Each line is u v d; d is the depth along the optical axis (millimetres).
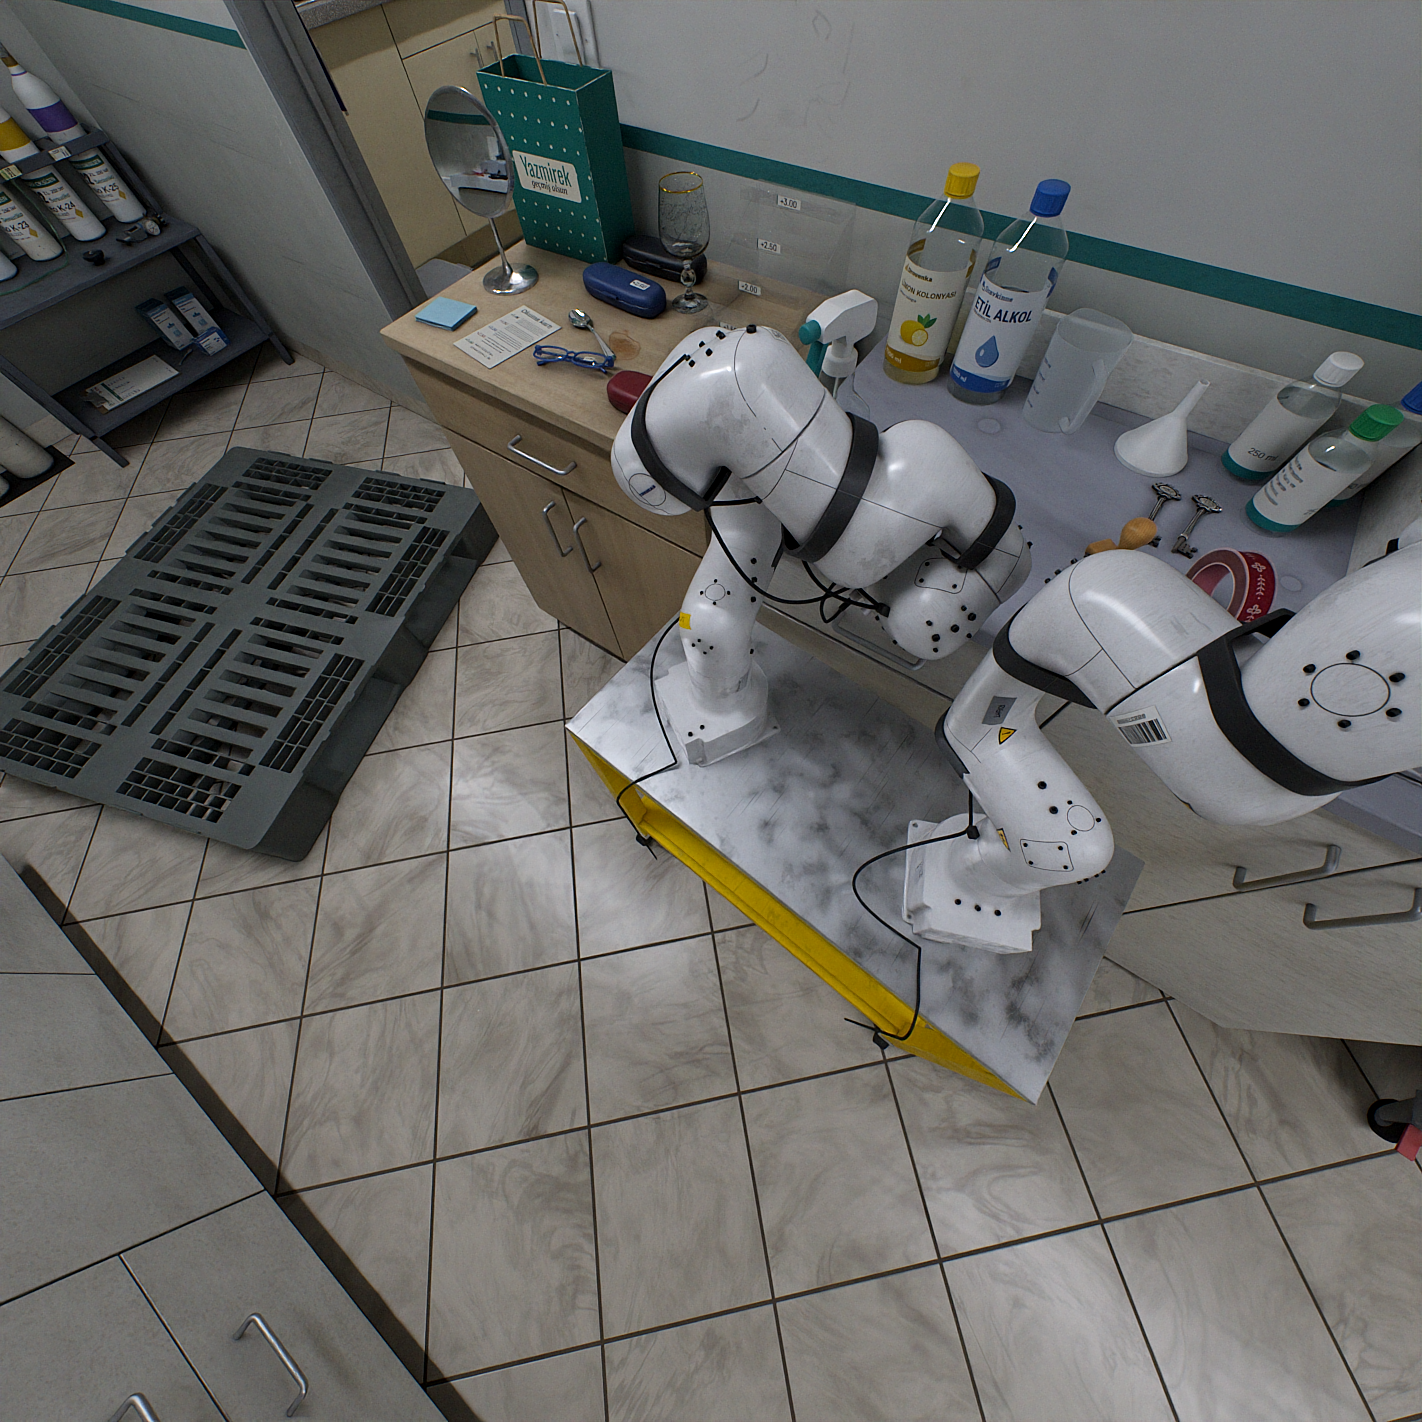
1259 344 706
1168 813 720
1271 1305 994
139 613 1658
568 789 1496
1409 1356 959
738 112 840
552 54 930
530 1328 1016
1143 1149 1101
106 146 1922
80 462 2207
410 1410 873
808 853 713
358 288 1814
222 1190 984
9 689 1530
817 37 727
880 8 675
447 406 1042
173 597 1655
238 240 2033
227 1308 828
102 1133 931
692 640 578
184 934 1360
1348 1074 1144
